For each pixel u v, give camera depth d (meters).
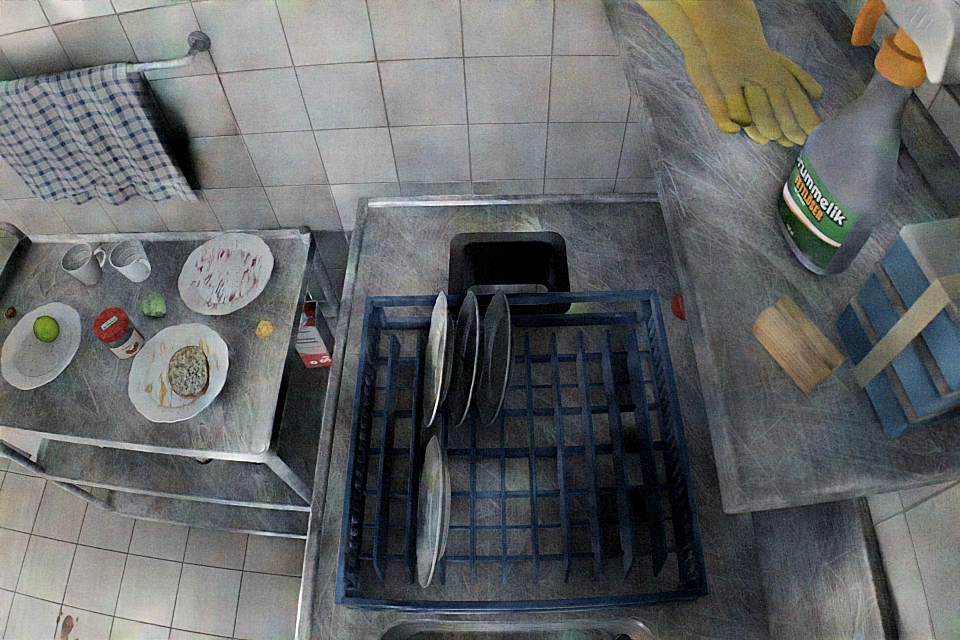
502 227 1.228
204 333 1.087
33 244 1.281
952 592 0.404
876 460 0.321
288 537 1.636
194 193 1.289
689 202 0.466
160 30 0.956
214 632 1.449
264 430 0.977
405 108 1.102
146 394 1.011
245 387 1.031
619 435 0.860
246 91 1.068
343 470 0.920
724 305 0.403
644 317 1.021
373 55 1.009
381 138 1.161
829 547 0.596
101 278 1.204
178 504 1.556
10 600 1.461
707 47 0.589
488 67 1.027
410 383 1.016
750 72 0.551
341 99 1.086
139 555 1.588
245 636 1.445
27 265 1.239
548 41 0.982
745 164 0.491
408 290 1.140
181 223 1.373
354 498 0.890
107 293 1.177
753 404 0.354
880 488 0.317
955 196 0.430
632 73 0.584
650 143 0.528
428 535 0.807
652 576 0.788
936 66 0.267
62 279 1.207
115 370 1.057
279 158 1.204
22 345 1.089
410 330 1.084
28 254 1.261
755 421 0.347
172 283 1.188
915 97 0.486
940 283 0.274
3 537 1.593
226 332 1.107
